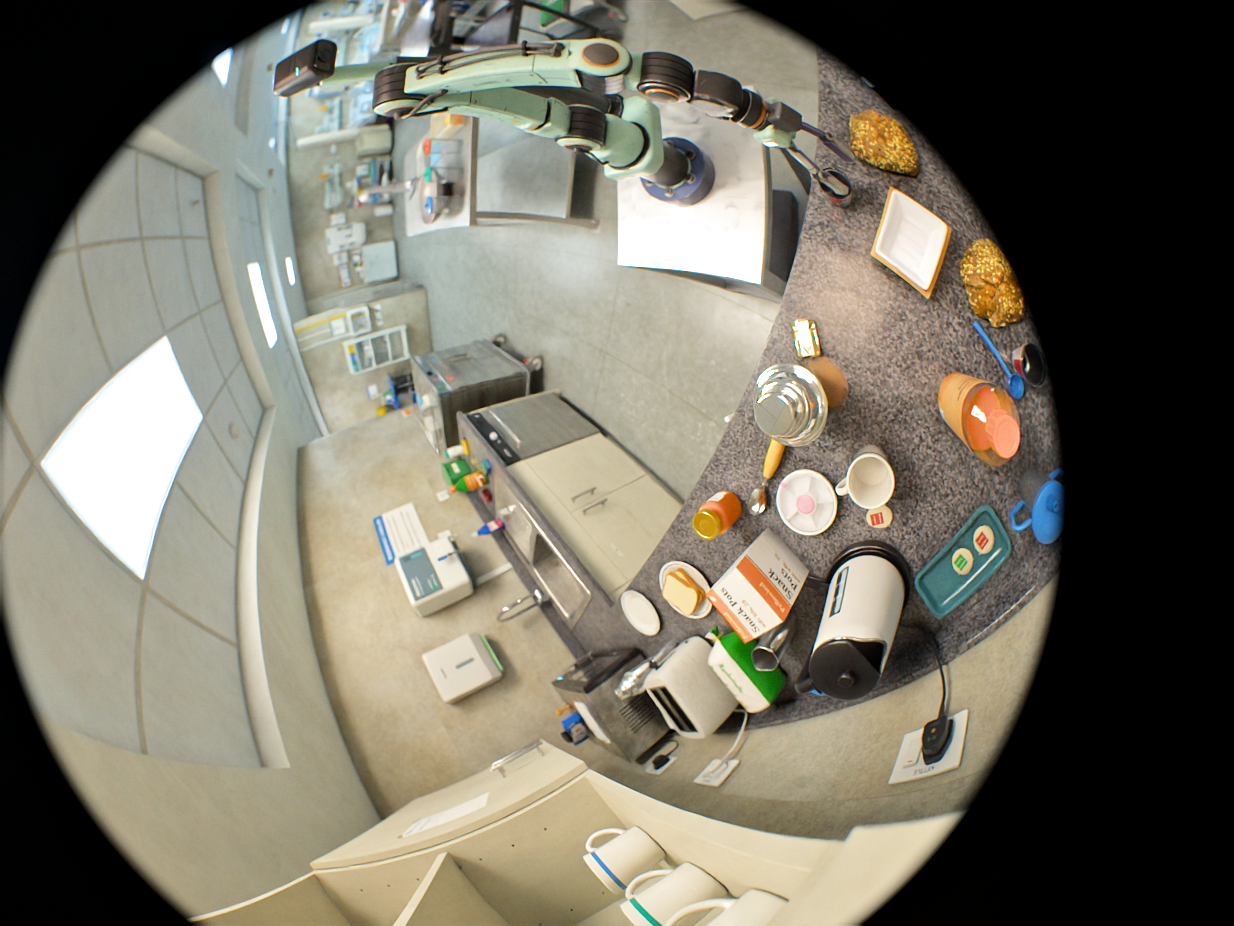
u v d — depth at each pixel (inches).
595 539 56.59
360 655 58.22
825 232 6.55
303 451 103.98
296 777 23.83
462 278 119.85
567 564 54.06
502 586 73.51
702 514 20.10
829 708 12.16
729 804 12.31
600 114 7.44
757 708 18.08
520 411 83.28
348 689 52.37
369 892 6.43
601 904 7.24
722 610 18.23
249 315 64.37
